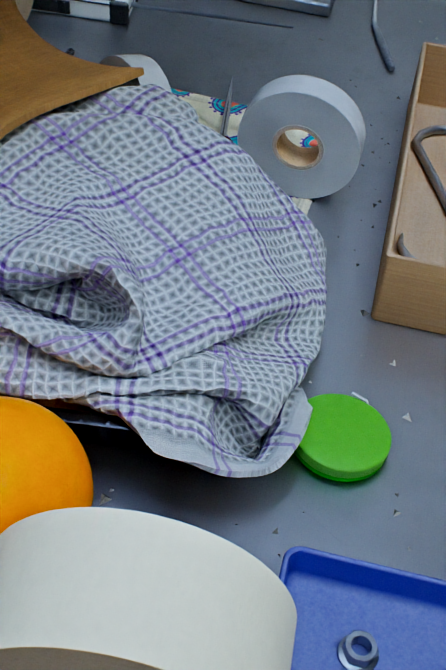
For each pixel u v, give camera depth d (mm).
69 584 312
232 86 701
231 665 309
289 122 588
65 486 389
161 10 755
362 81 722
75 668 306
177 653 301
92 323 470
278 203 551
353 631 419
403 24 780
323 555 431
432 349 547
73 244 441
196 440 432
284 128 591
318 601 436
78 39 735
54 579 315
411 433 506
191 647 304
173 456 425
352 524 468
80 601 307
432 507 477
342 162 597
